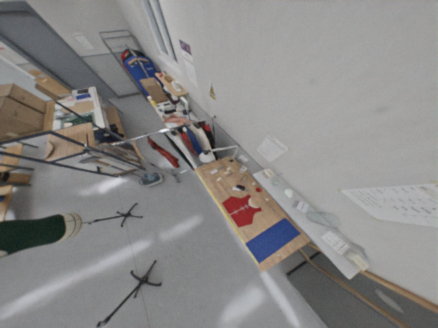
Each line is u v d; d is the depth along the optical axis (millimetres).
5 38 2294
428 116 283
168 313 1428
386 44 276
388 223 494
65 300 1484
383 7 255
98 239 1832
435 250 416
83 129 1674
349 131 427
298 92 496
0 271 1629
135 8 1631
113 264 1672
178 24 962
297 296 1508
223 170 1552
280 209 1291
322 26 340
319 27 346
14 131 1009
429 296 525
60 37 2485
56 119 2105
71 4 2222
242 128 1058
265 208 1296
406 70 274
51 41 2552
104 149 1865
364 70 323
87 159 1025
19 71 2674
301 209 792
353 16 291
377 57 295
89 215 2017
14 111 976
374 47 291
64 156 1421
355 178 502
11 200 2150
